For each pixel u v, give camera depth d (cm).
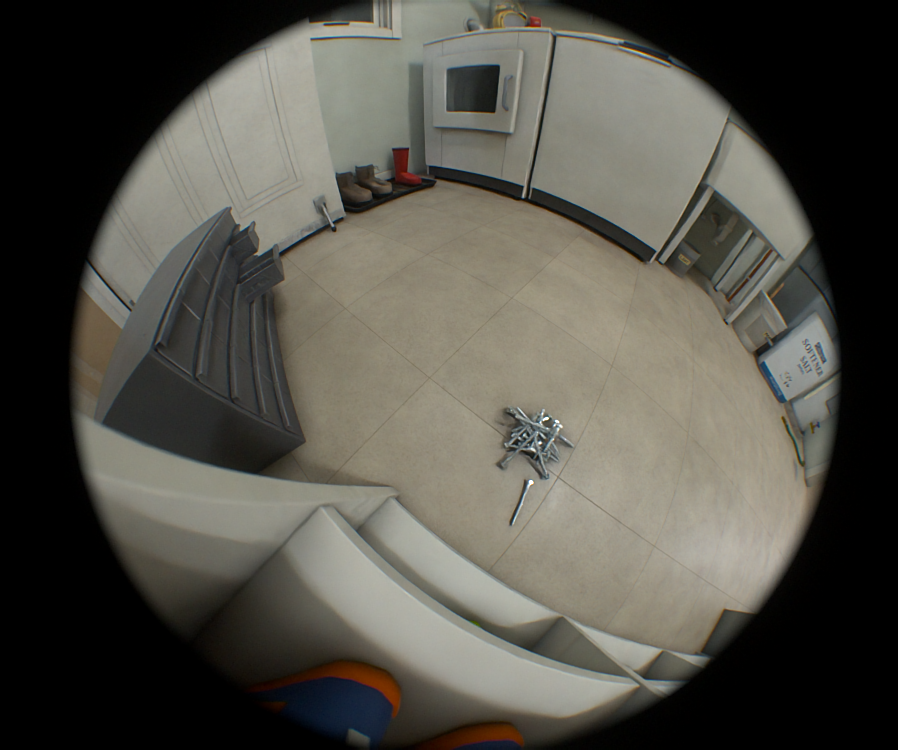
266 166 38.2
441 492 33.7
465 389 42.6
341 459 35.4
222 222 26.1
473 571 22.8
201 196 26.9
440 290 55.4
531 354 46.8
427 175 115.8
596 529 29.7
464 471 35.5
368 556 10.2
